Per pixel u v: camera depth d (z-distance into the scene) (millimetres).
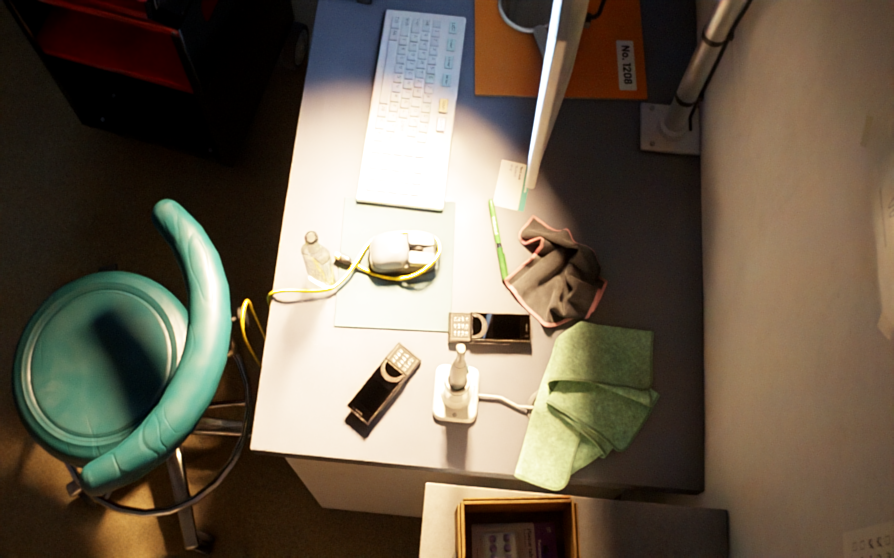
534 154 1138
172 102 2236
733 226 1302
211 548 2049
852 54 920
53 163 2357
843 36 946
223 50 1939
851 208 900
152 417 1346
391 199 1472
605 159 1508
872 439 816
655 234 1465
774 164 1143
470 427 1368
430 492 1228
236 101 2101
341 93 1549
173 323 1607
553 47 949
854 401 861
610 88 1544
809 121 1031
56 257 2273
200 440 2126
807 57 1048
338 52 1575
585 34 1578
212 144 2198
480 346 1407
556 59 950
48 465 2108
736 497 1192
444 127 1508
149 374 1581
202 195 2324
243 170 2346
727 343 1290
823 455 924
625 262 1450
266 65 2232
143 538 2056
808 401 976
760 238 1178
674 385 1387
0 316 2224
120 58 1927
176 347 1593
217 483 1852
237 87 2082
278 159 2355
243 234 2289
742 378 1210
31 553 2044
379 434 1365
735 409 1229
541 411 1363
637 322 1419
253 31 2081
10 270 2262
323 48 1578
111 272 1648
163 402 1353
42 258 2272
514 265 1449
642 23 1593
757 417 1137
